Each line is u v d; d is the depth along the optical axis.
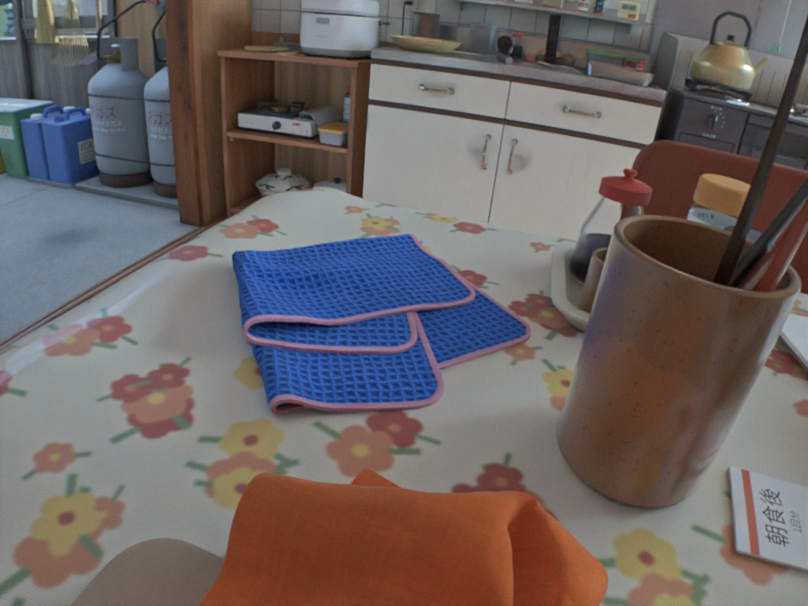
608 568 0.209
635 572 0.208
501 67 1.512
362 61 1.809
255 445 0.254
